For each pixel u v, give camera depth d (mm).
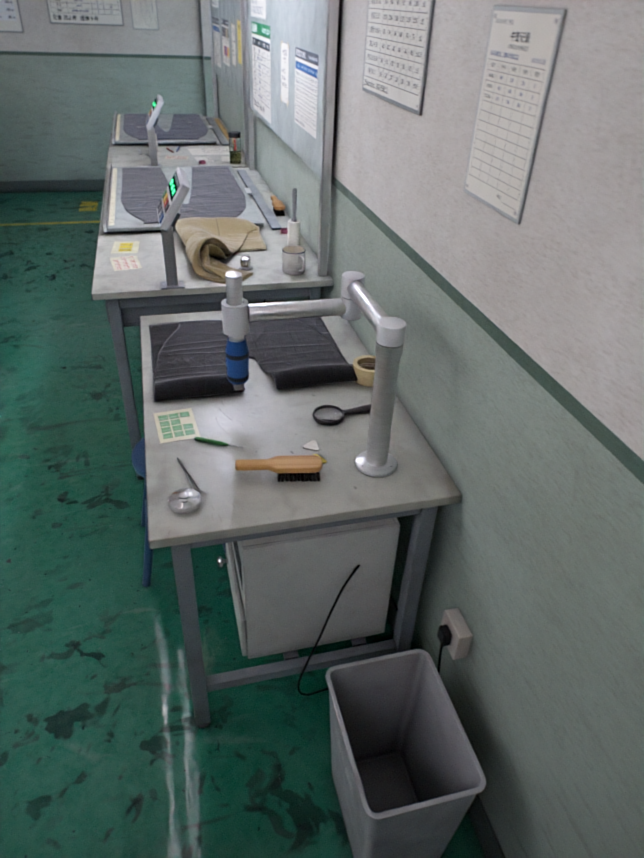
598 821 1052
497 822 1441
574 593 1046
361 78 1770
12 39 5434
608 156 856
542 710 1189
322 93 2053
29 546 2291
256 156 3619
